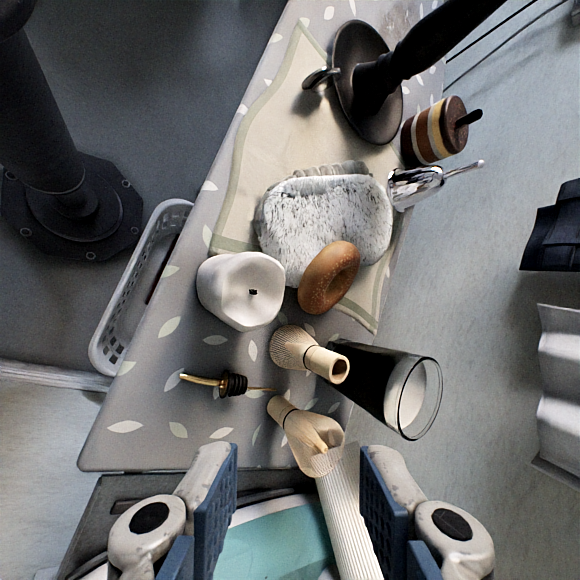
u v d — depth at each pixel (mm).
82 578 218
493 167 548
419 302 564
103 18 856
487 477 376
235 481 83
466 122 391
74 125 835
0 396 631
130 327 965
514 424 374
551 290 398
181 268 250
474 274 496
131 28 901
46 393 714
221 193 267
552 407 287
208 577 60
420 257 605
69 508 421
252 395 307
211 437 281
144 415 241
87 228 791
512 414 380
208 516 60
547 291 402
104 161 851
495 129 578
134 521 53
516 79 584
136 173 943
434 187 381
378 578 259
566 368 287
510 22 659
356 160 376
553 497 322
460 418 428
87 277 885
